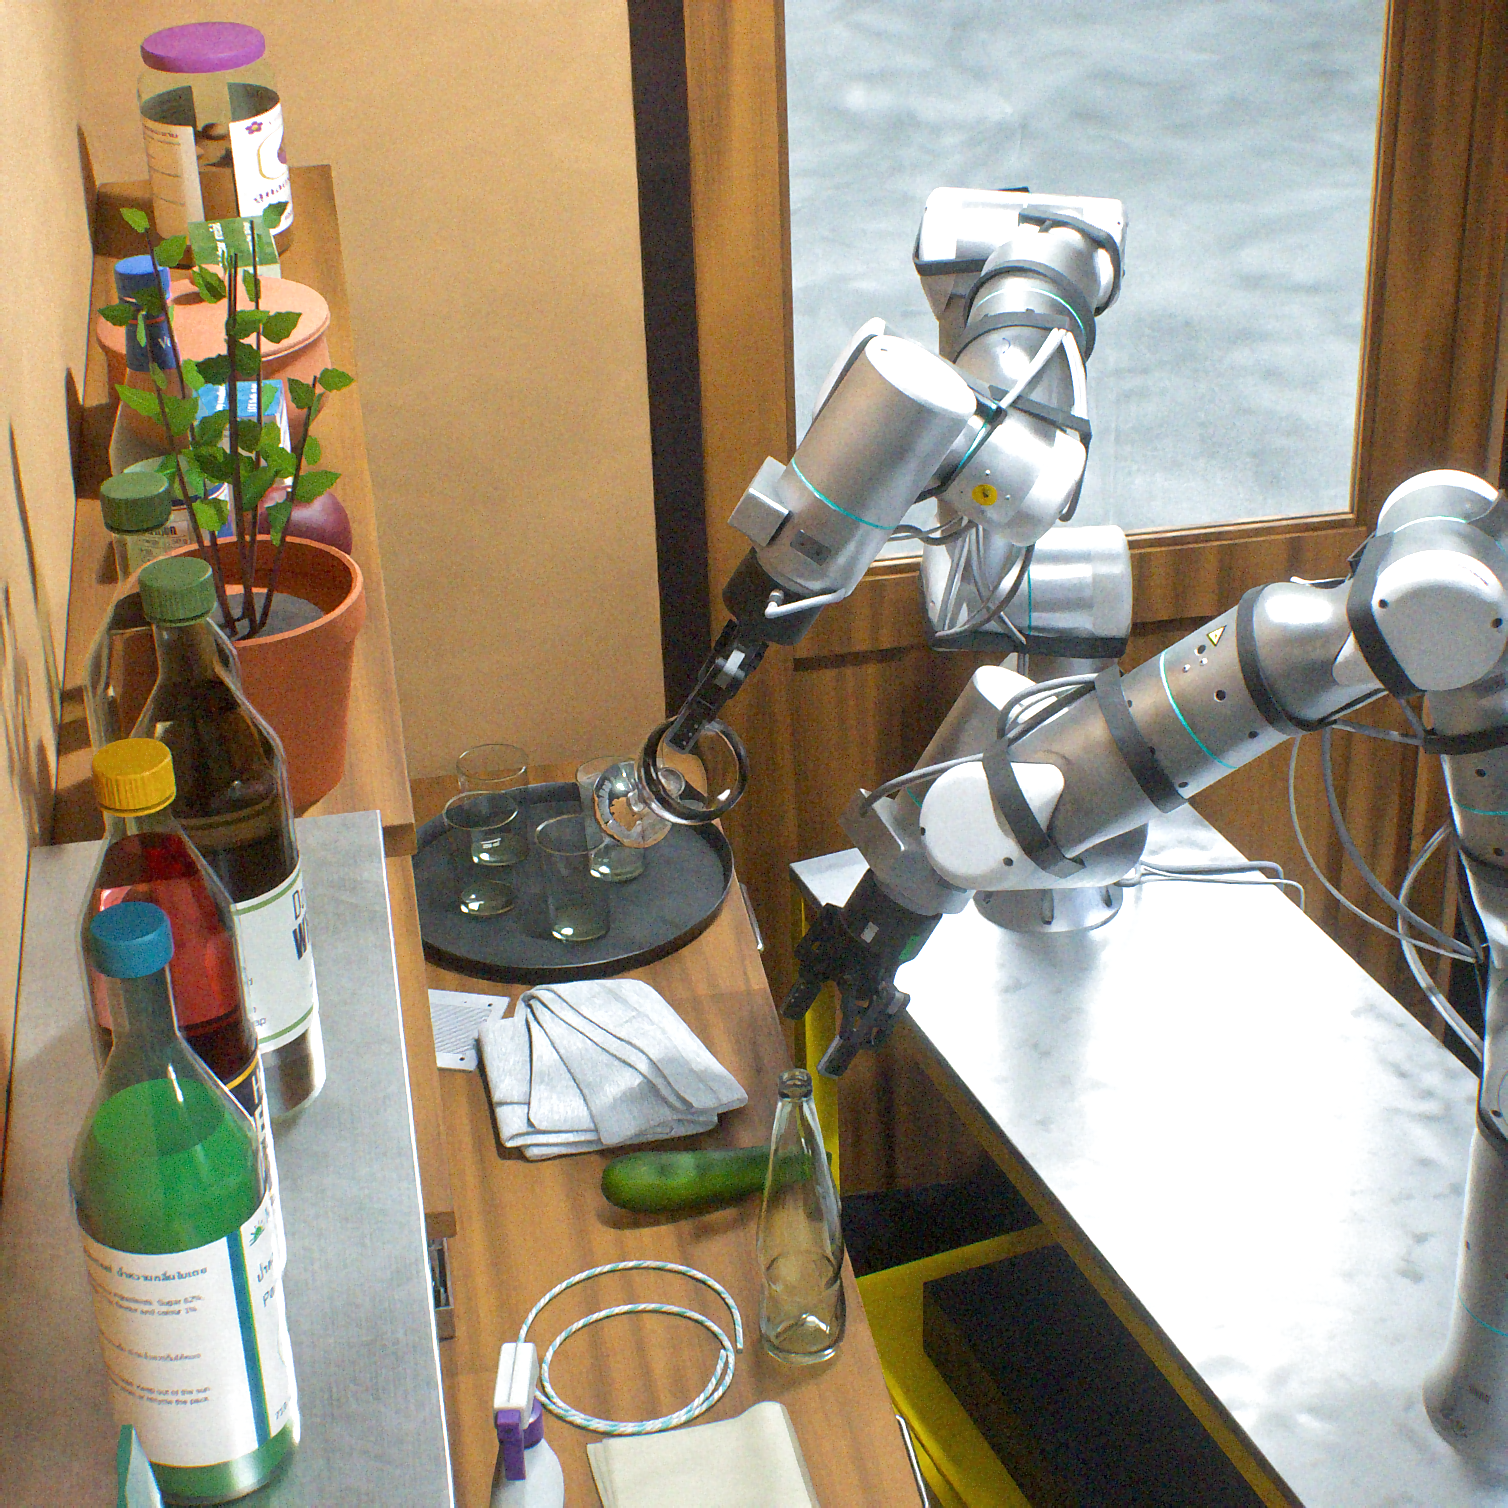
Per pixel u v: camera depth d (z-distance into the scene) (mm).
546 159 3000
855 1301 2530
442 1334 2502
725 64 3024
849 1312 2518
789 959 3567
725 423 3216
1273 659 2202
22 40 2264
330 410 2413
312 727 1856
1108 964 3114
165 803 1272
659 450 3161
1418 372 3320
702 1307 2529
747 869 3496
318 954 1633
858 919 2533
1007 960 3126
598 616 3259
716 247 3117
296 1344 1362
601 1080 2739
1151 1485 3145
